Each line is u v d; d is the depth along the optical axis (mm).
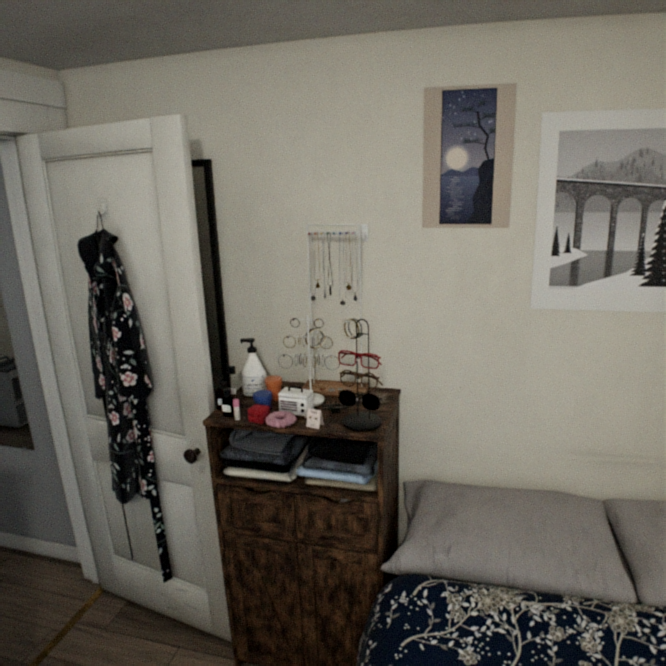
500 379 1877
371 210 1823
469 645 1307
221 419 1643
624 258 1660
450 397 1943
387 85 1695
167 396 1829
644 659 1232
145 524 2082
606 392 1795
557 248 1704
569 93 1570
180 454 1865
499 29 1568
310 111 1779
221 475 1718
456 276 1814
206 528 1917
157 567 2130
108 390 1800
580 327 1757
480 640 1321
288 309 2005
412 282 1858
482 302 1816
